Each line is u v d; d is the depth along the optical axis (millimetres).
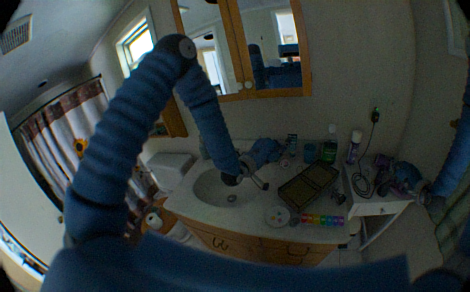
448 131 166
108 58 905
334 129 632
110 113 164
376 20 300
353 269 85
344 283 77
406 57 313
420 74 283
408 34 233
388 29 291
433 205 137
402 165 348
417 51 243
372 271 72
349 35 418
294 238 470
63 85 944
